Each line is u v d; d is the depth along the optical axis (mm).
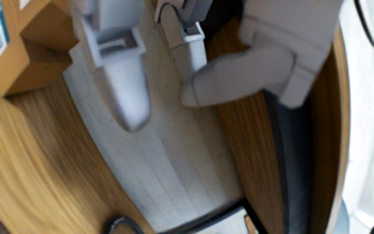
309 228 218
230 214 827
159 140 742
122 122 66
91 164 580
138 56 64
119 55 59
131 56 62
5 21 198
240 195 879
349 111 111
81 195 444
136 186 782
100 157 669
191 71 99
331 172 141
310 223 212
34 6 209
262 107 283
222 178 831
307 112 153
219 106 628
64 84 579
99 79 58
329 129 131
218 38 342
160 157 760
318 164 165
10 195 198
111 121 694
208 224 824
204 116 742
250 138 418
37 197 273
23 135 298
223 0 137
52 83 496
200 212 870
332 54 97
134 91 64
